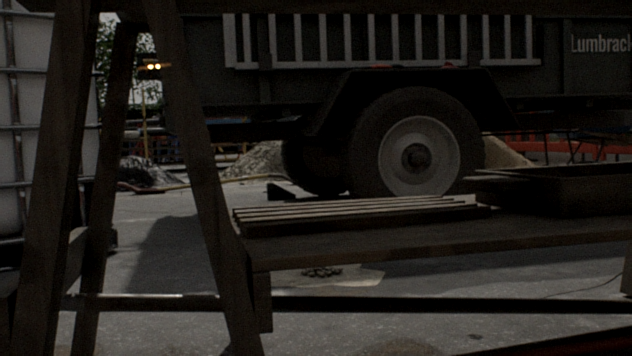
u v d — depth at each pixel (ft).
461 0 4.520
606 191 3.563
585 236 3.042
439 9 4.823
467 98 10.022
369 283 6.229
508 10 4.975
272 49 9.116
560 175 4.625
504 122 9.635
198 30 9.099
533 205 3.793
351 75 9.109
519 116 11.131
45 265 2.465
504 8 4.885
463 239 2.977
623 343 3.974
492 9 4.907
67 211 2.579
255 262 2.686
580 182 3.515
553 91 10.453
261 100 9.285
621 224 3.236
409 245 2.875
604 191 3.560
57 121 2.441
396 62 9.539
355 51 9.646
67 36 2.429
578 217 3.528
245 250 2.943
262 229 3.276
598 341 3.959
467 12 4.991
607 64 10.650
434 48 9.932
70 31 2.431
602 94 10.569
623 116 11.608
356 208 3.865
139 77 56.102
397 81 9.829
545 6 4.870
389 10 4.784
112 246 8.410
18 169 7.601
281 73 9.411
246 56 9.039
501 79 10.227
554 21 10.374
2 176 7.540
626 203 3.603
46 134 2.435
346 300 4.123
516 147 27.119
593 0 4.709
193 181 2.573
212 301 3.915
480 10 4.929
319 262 2.750
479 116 10.957
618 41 10.667
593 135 16.548
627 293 5.343
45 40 7.821
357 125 8.927
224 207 2.608
